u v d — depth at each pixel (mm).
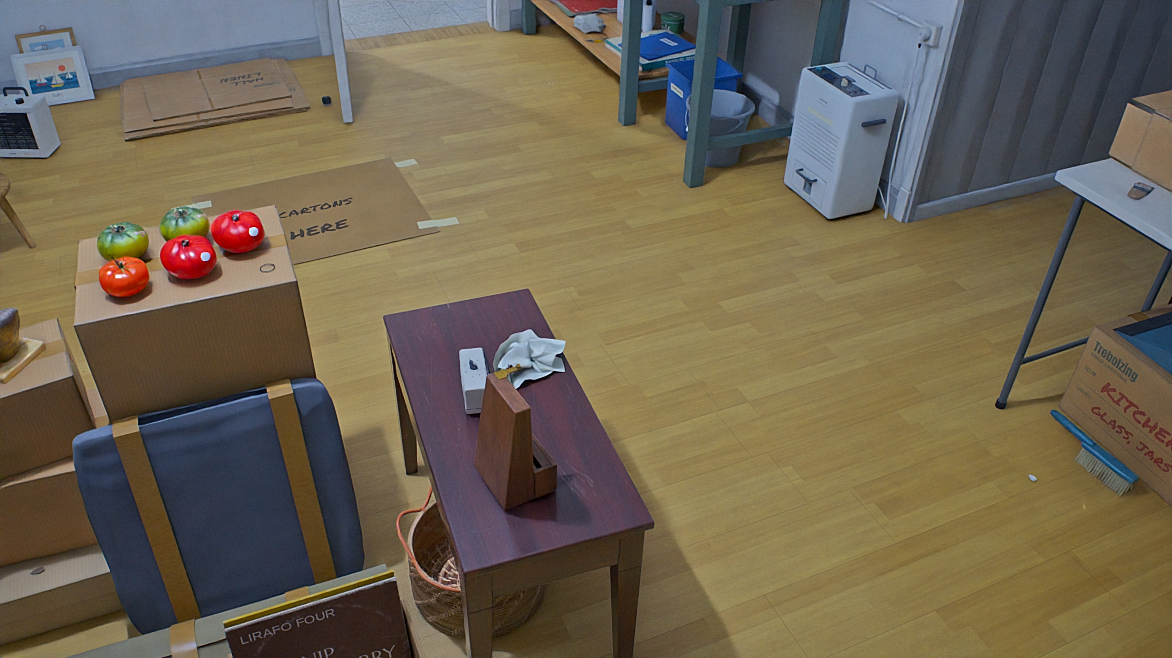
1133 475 2344
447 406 1879
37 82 4087
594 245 3274
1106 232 3422
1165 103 2169
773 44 3947
